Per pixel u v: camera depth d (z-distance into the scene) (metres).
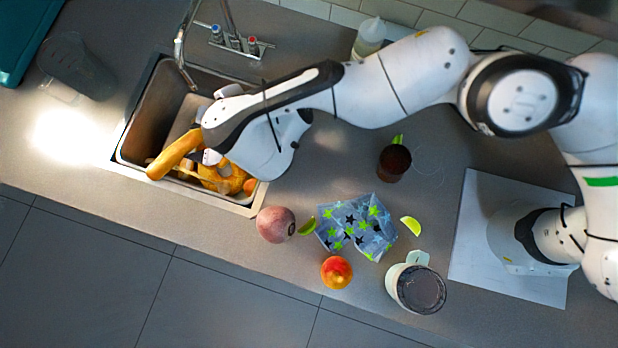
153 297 1.604
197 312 1.595
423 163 0.836
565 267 0.708
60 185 0.802
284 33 0.901
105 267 1.627
